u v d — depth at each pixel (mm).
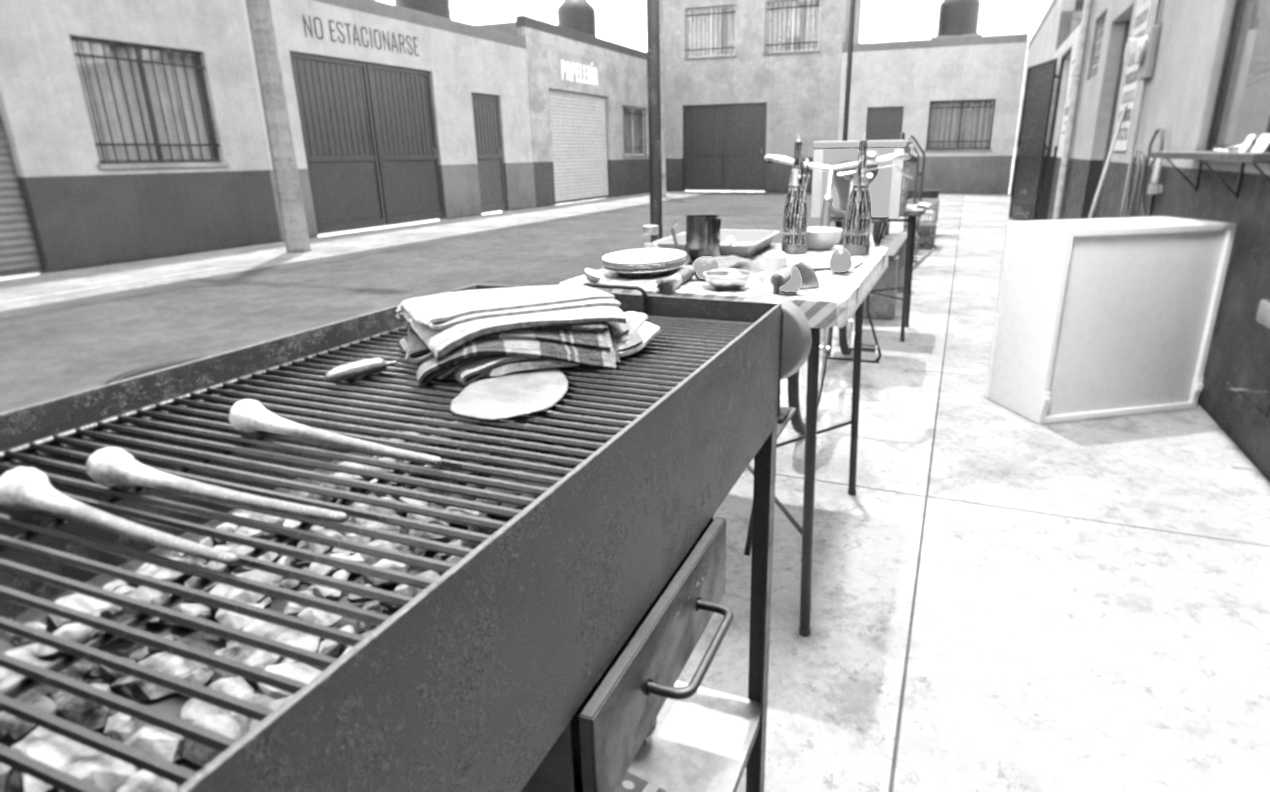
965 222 11017
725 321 981
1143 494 2314
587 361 759
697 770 1026
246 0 7639
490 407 633
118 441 594
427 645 334
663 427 592
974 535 2079
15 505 461
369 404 668
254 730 252
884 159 2723
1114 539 2050
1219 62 3437
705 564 703
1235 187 2982
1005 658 1576
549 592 439
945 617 1716
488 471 527
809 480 1552
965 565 1930
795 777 1282
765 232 2217
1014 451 2654
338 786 290
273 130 7992
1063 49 9664
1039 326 2867
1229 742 1347
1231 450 2642
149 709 301
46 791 405
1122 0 5878
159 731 444
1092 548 2005
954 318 4756
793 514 2211
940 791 1251
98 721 455
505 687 402
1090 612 1729
